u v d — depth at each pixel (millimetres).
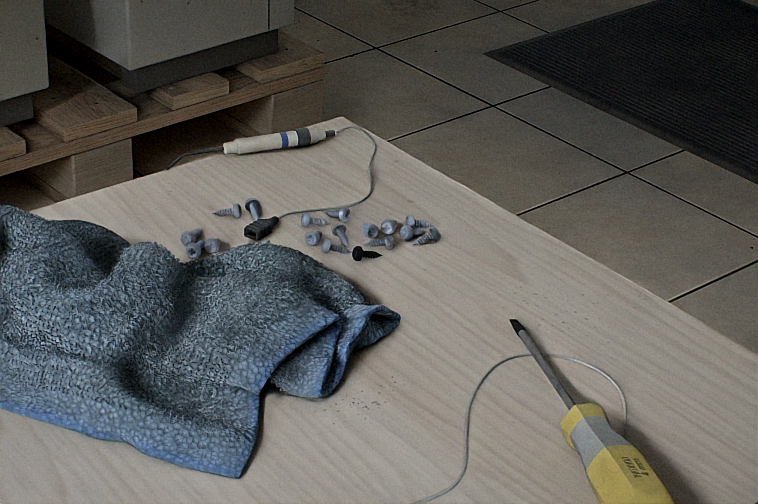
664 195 2610
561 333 839
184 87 2547
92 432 749
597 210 2561
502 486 731
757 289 2375
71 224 874
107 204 939
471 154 2711
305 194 956
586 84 2949
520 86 2944
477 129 2791
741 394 797
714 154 2729
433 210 944
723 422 777
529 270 891
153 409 744
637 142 2766
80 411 755
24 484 723
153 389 774
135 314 790
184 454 737
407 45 3084
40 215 926
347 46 3071
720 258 2447
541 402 787
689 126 2815
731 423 777
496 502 722
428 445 755
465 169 2665
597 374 808
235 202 945
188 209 937
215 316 789
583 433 737
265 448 750
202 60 2578
